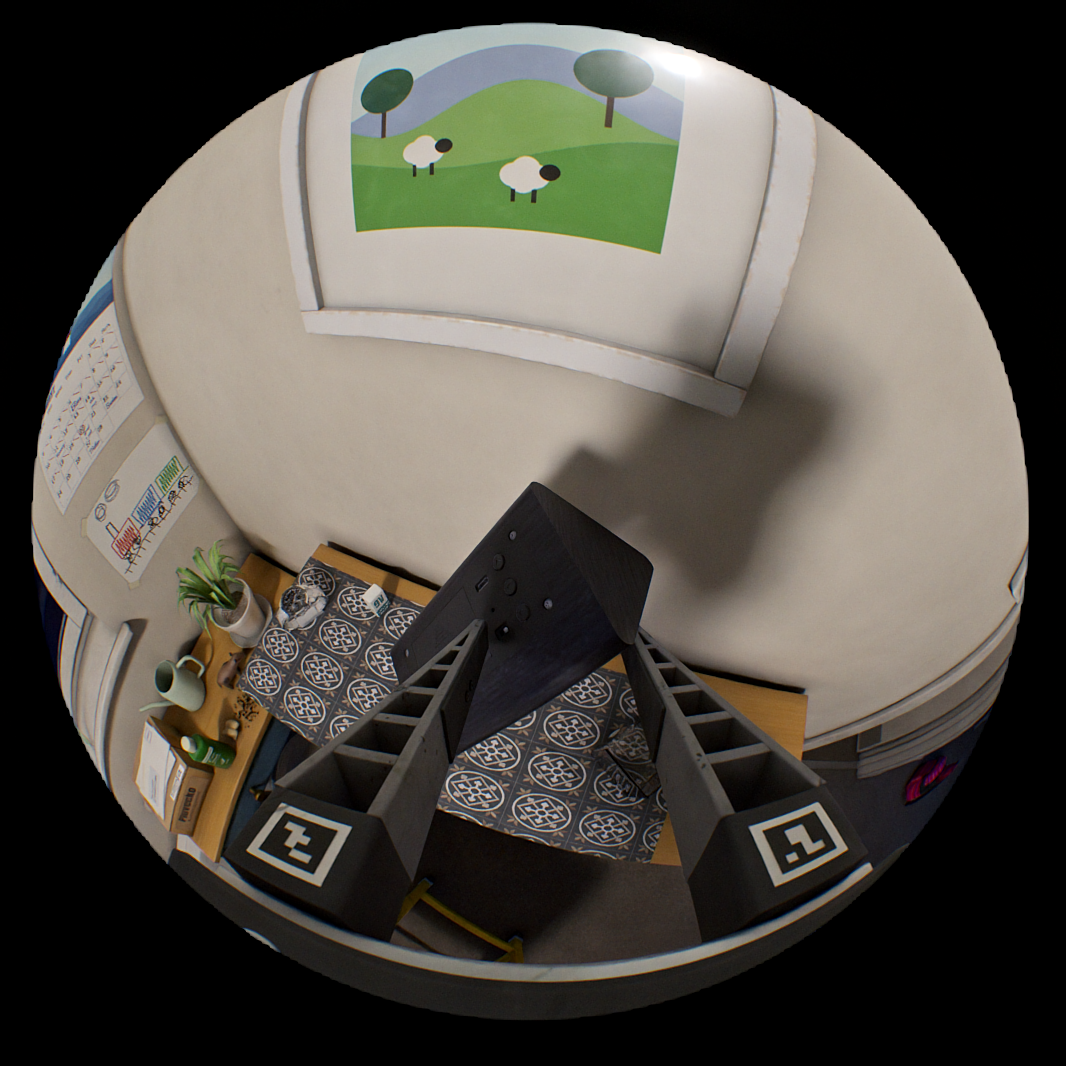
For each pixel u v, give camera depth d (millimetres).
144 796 310
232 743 570
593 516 348
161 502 552
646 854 338
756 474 252
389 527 493
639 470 291
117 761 313
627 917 846
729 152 99
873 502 219
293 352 303
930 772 752
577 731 443
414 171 150
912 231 67
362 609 524
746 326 164
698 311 176
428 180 154
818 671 429
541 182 145
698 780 55
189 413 470
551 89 96
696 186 122
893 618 295
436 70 85
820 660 406
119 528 440
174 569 619
